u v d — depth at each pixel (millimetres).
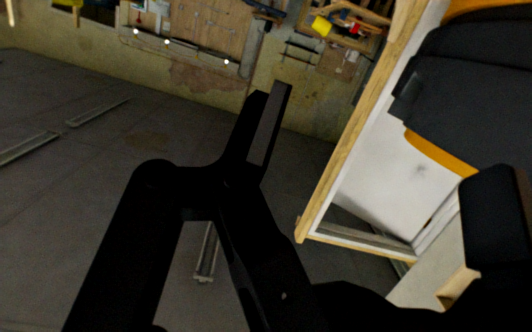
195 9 5708
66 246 2239
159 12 5649
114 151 3689
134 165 3550
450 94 383
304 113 6896
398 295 1629
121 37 5985
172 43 5652
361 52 4539
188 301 2155
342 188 1748
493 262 86
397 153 1517
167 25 5855
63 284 1969
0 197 2456
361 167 1645
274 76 6429
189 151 4369
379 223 1687
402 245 1600
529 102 292
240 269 60
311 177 4976
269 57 6214
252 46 6095
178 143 4493
